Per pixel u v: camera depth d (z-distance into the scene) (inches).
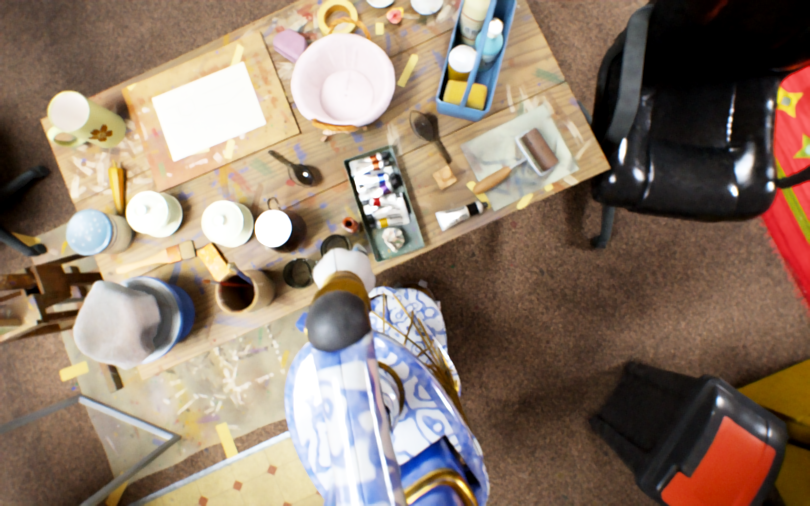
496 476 65.17
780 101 67.01
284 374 67.69
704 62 47.72
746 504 44.80
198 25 72.53
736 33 41.77
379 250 38.75
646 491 47.66
